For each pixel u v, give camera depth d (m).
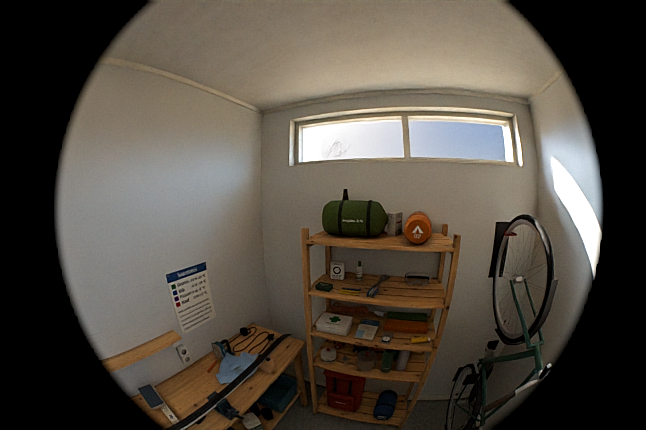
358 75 1.064
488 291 1.088
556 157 0.652
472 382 0.721
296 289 1.620
